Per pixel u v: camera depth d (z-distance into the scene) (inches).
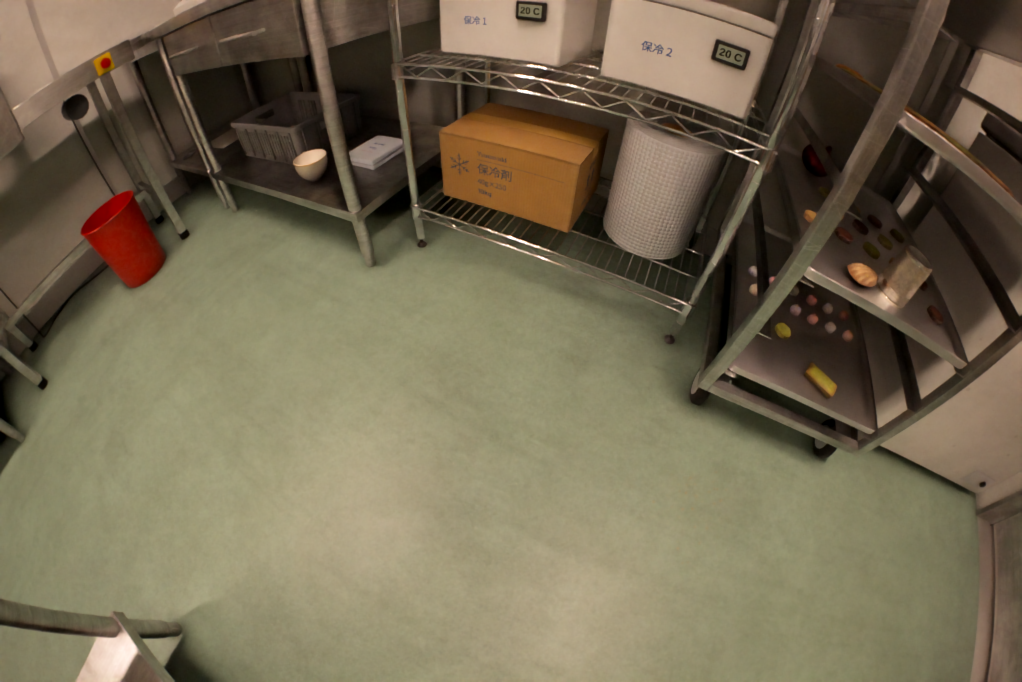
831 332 27.65
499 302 38.58
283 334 35.16
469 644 20.10
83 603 15.11
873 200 26.19
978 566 16.70
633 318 37.94
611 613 21.49
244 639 18.03
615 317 37.92
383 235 44.90
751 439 29.67
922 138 8.80
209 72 47.06
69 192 32.53
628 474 28.03
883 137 9.82
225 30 22.22
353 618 20.52
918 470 25.87
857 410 22.88
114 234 32.03
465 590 22.48
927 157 19.85
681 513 25.92
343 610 20.78
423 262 41.95
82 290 38.80
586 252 43.96
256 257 42.43
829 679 15.41
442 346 35.03
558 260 42.85
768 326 21.59
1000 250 12.35
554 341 35.82
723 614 20.70
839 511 24.63
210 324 35.57
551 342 35.73
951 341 14.85
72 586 15.60
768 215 37.01
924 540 20.90
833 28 19.24
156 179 36.97
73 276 37.85
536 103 41.23
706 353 28.50
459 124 35.16
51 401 26.66
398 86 28.06
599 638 20.39
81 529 19.31
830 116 25.37
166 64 29.16
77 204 34.72
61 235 33.59
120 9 25.19
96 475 23.03
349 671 18.05
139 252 36.75
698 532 24.89
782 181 23.70
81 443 24.59
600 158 37.52
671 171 27.39
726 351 23.60
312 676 17.36
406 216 47.39
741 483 27.19
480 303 38.42
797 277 17.07
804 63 13.96
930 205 23.50
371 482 26.94
